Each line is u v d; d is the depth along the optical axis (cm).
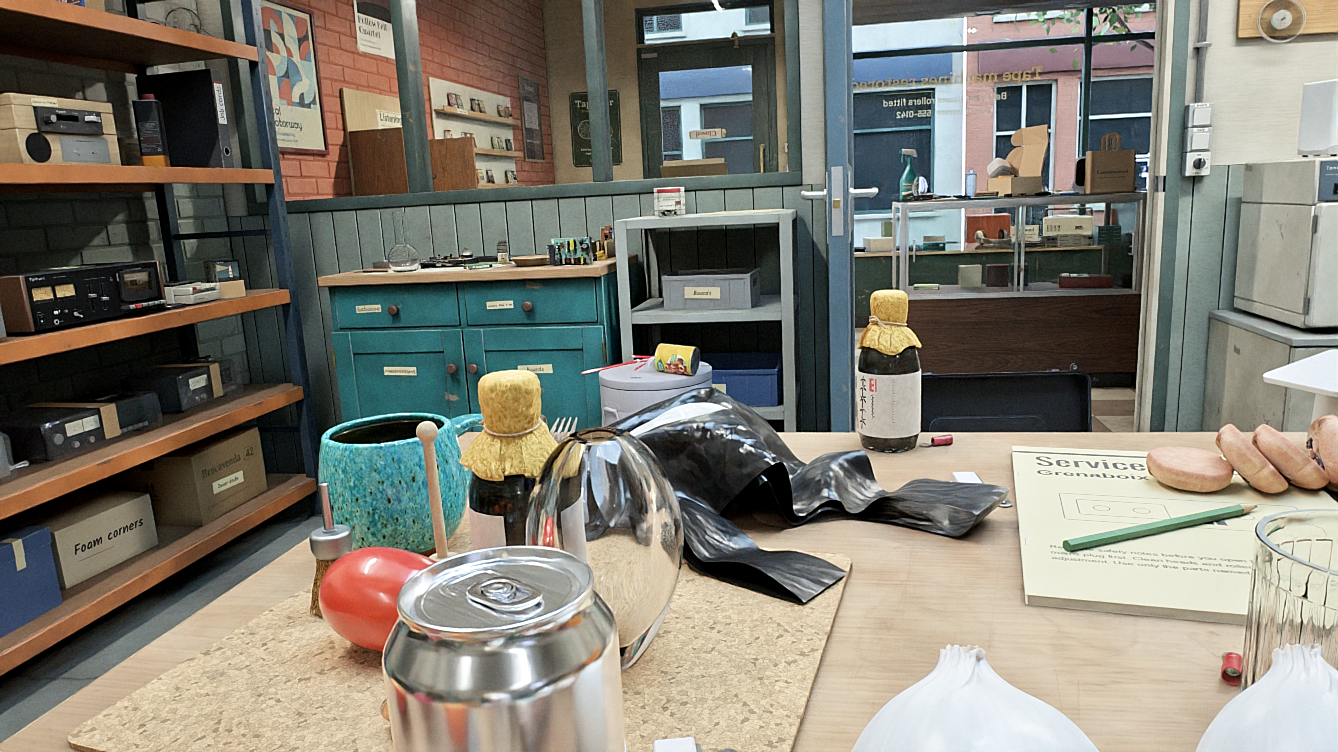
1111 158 411.3
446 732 21.8
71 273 207.4
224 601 54.3
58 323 203.7
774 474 63.6
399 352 272.1
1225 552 52.3
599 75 293.2
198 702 42.3
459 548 60.2
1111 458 71.0
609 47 689.1
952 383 231.9
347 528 51.3
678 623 48.1
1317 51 252.3
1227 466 62.4
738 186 291.6
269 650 47.2
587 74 293.1
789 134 285.1
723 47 674.2
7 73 240.4
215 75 270.4
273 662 45.9
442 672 21.8
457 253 316.2
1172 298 273.4
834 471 65.8
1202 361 276.8
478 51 568.0
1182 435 78.1
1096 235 429.5
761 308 261.3
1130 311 417.1
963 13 626.9
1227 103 259.8
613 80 694.1
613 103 697.6
